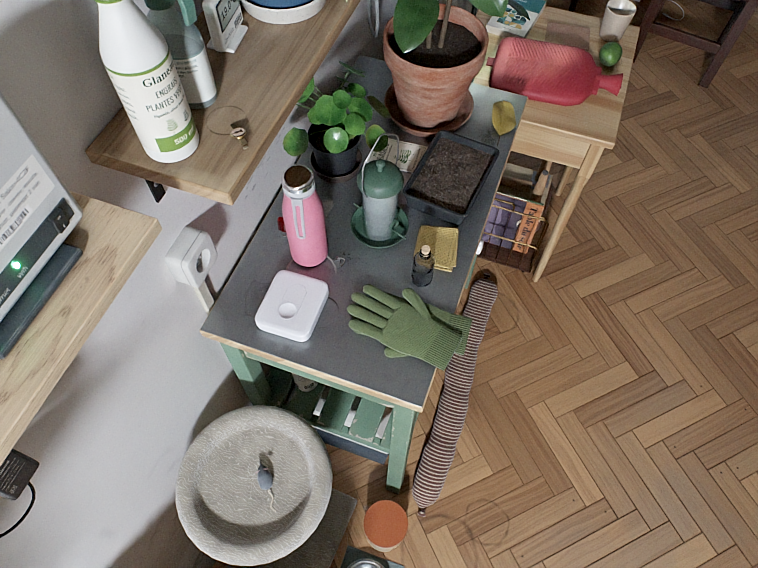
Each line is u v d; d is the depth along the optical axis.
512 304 1.989
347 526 1.626
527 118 1.453
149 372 0.958
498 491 1.678
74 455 0.827
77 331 0.514
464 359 1.815
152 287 0.888
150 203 0.817
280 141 1.178
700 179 2.279
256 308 1.061
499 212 1.988
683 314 1.976
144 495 1.079
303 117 1.256
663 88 2.538
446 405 1.743
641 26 2.480
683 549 1.605
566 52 1.493
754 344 1.922
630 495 1.676
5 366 0.496
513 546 1.605
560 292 2.014
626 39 1.611
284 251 1.125
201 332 1.041
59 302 0.528
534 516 1.645
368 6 1.422
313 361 1.010
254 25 0.776
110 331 0.819
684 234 2.144
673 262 2.082
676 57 2.642
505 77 1.465
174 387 1.061
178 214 0.895
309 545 1.579
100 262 0.550
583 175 1.552
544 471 1.708
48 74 0.584
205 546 1.031
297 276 1.068
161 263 0.892
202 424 1.240
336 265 1.110
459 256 1.123
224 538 1.044
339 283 1.090
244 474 1.125
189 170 0.648
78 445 0.829
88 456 0.862
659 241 2.127
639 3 2.841
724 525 1.637
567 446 1.745
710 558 1.594
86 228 0.570
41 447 0.752
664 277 2.049
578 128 1.438
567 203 1.662
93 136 0.670
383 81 1.369
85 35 0.614
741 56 2.650
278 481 1.118
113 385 0.868
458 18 1.215
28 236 0.501
